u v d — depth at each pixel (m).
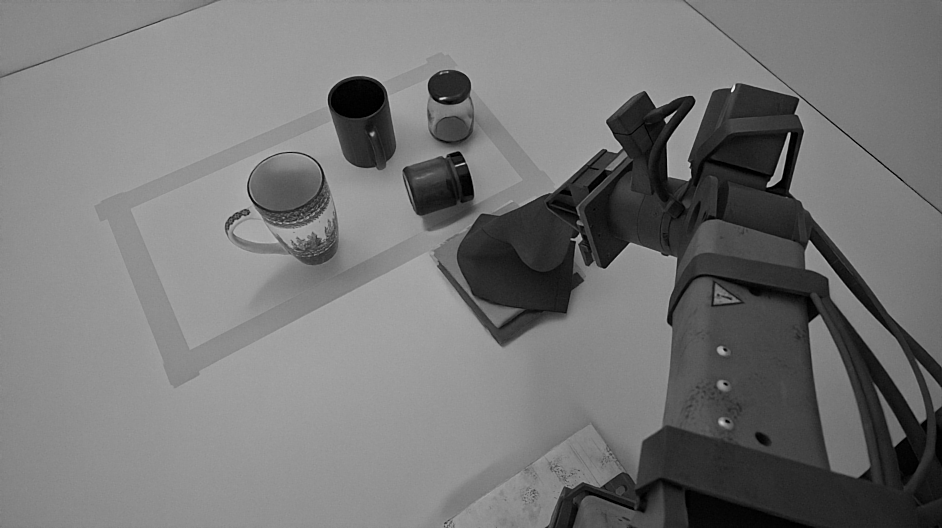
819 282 0.289
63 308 0.714
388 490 0.619
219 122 0.863
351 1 1.001
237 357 0.688
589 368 0.689
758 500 0.199
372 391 0.671
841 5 0.789
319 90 0.898
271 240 0.766
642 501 0.217
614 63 0.938
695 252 0.319
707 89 0.914
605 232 0.494
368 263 0.752
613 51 0.952
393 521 0.605
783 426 0.236
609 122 0.423
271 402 0.662
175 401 0.661
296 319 0.712
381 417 0.656
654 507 0.205
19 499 0.608
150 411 0.655
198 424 0.649
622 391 0.676
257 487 0.618
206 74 0.911
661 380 0.683
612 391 0.676
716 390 0.246
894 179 0.834
